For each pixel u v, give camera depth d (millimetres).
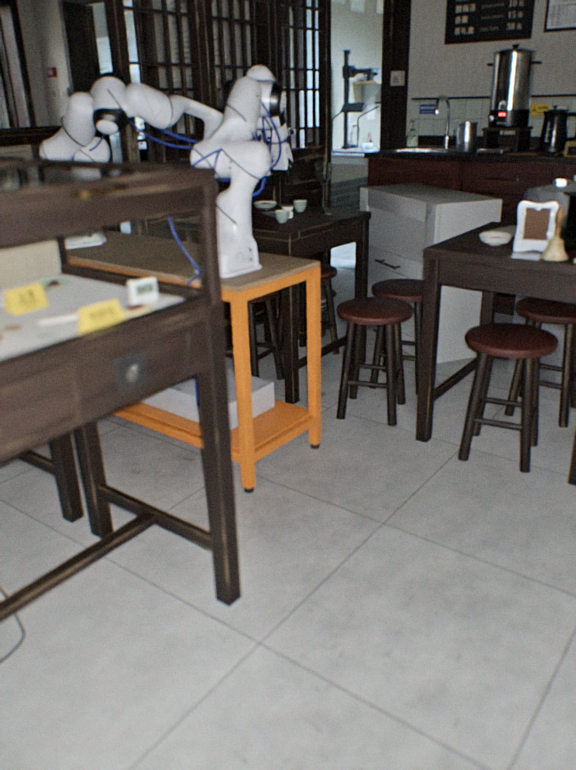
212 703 1444
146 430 2661
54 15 6149
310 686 1480
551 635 1605
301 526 2038
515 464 2355
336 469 2349
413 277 3236
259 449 2212
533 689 1460
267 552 1924
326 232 2796
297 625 1654
